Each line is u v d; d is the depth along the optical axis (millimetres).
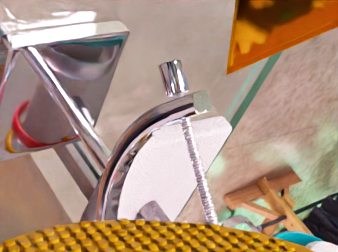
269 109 2837
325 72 2922
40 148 329
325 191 4604
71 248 143
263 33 87
